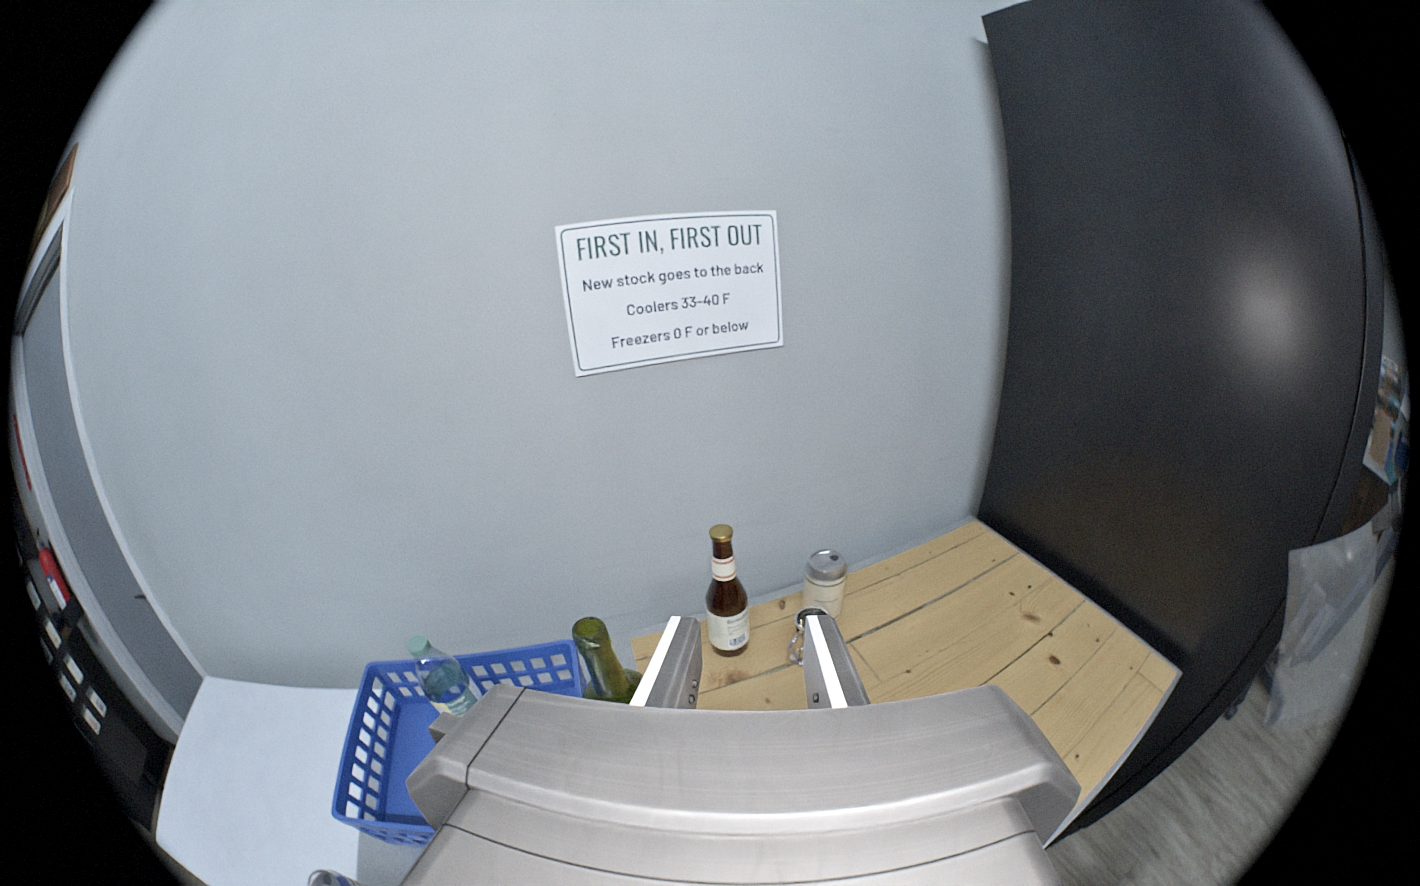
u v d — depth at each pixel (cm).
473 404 52.4
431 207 42.0
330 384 44.3
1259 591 20.6
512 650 50.1
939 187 61.5
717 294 57.2
